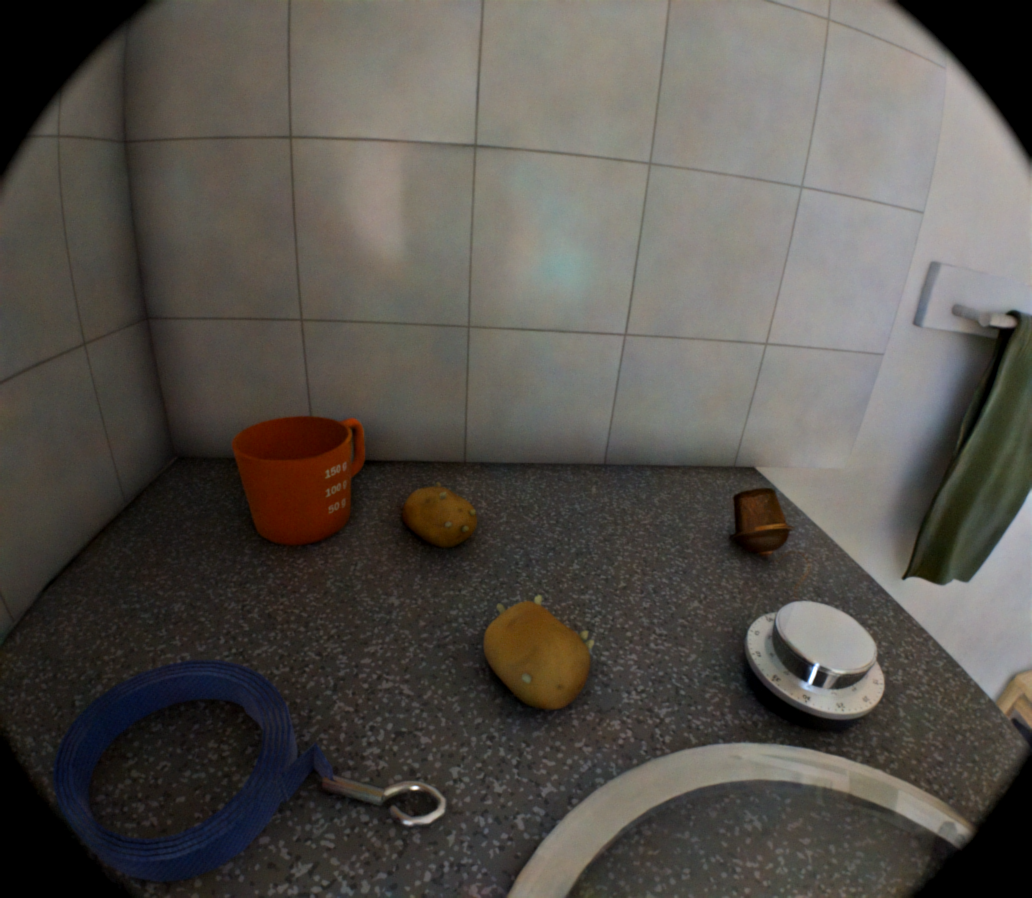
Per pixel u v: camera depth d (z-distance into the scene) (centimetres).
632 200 43.6
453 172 41.2
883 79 40.3
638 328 48.7
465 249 44.0
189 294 42.8
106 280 36.8
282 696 26.1
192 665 24.8
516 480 50.1
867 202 45.4
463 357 48.1
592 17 37.0
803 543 43.3
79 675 25.2
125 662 26.6
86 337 35.0
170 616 30.2
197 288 42.7
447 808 21.6
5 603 26.8
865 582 38.6
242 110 37.2
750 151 42.6
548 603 34.5
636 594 35.9
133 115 35.9
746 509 43.4
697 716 26.9
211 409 47.5
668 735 25.8
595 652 30.8
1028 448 51.5
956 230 47.9
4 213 24.8
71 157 30.5
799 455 57.0
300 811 20.7
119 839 16.4
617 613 34.0
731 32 38.1
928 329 52.6
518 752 24.4
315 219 41.5
